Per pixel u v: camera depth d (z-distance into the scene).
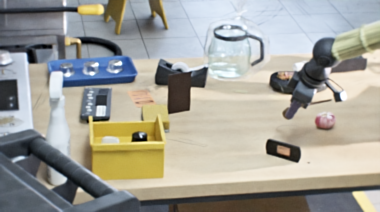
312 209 3.795
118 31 5.542
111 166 2.239
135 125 2.443
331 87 2.292
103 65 2.885
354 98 2.728
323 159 2.380
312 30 5.711
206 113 2.609
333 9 6.080
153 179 2.264
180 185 2.245
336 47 2.198
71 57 5.213
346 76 2.876
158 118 2.343
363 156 2.400
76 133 2.476
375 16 5.978
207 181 2.262
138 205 1.566
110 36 5.526
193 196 2.264
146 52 5.310
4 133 2.325
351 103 2.695
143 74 2.848
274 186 2.291
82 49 5.326
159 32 5.608
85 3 6.057
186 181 2.259
